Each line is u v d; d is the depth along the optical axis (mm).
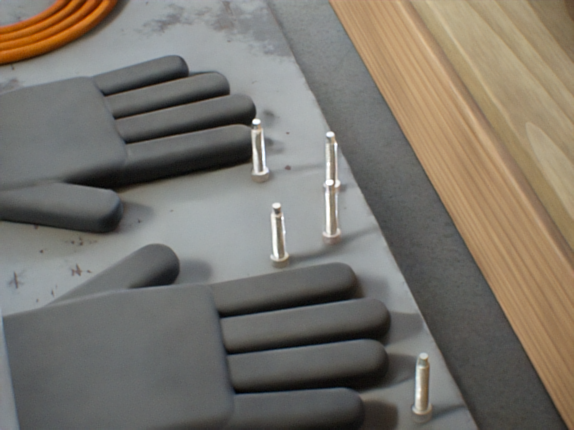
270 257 714
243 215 749
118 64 869
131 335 653
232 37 888
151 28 900
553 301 673
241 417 614
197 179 775
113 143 772
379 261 715
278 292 677
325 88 1124
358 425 619
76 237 740
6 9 929
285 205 754
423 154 847
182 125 791
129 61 871
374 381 643
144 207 758
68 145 772
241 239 733
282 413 615
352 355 641
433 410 634
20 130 786
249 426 613
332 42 1177
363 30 930
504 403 851
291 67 858
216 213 751
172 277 700
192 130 793
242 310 674
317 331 657
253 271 714
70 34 887
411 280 942
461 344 893
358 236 731
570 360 664
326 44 1175
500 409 848
